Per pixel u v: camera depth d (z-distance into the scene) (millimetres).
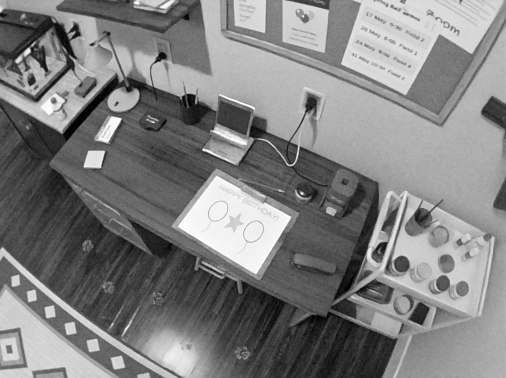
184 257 1832
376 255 1358
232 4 879
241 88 1190
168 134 1301
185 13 894
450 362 1021
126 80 1326
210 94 1301
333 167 1254
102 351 1540
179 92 1385
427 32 664
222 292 1748
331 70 913
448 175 1012
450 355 1051
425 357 1242
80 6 919
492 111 714
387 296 1324
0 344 1465
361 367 1557
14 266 1719
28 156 2115
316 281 1046
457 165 956
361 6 704
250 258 1071
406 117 928
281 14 839
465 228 1093
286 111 1179
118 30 1210
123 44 1274
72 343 1541
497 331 834
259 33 930
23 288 1659
